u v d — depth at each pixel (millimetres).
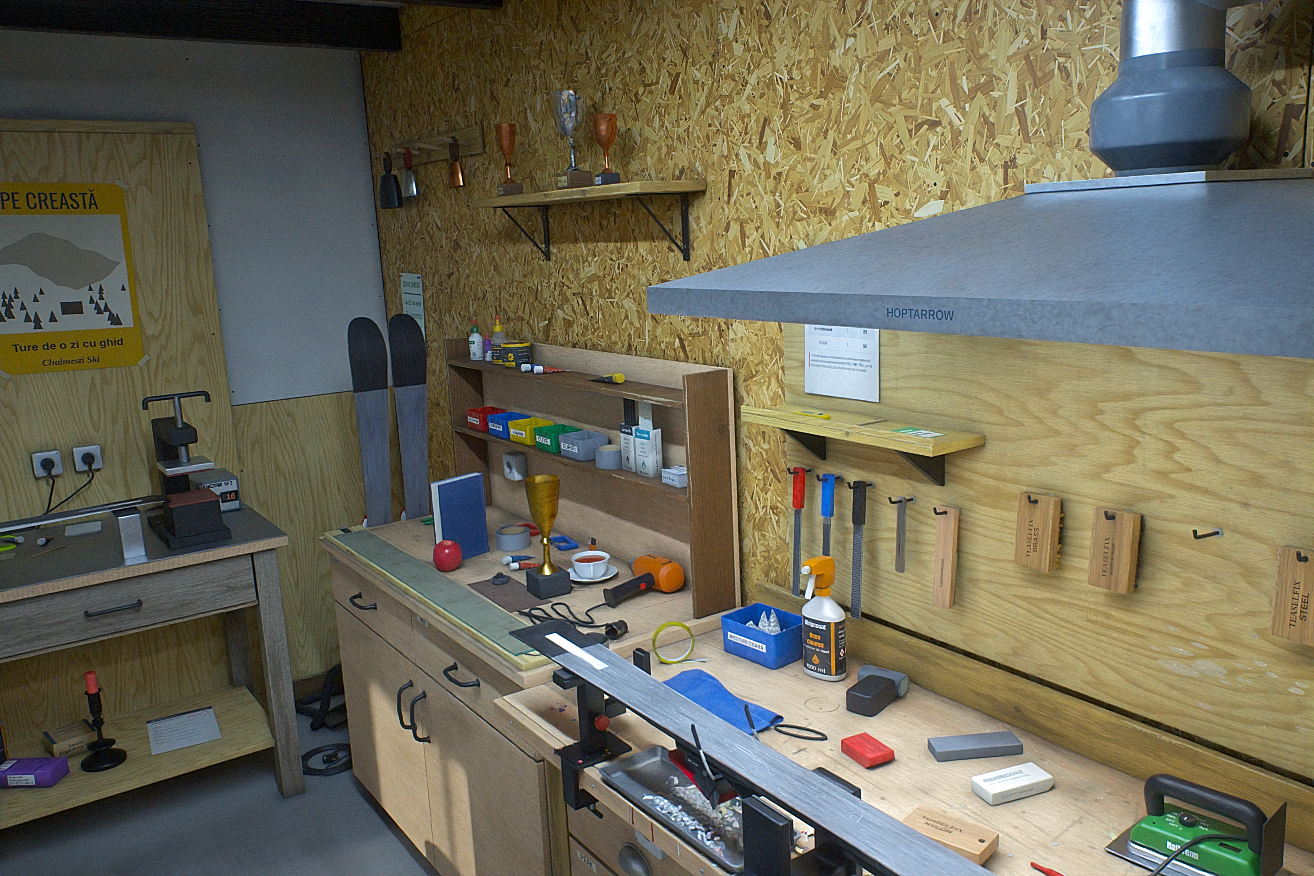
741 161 2367
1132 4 1371
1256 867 1411
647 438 2650
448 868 2886
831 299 1309
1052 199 1396
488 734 2507
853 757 1827
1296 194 1235
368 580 3090
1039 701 1867
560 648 1912
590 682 1773
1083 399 1727
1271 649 1539
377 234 4268
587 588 2767
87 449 3674
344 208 4180
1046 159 1740
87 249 3632
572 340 3113
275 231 4046
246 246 3995
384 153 3891
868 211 2077
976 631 1986
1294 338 875
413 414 3460
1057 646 1842
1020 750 1821
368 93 4126
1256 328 898
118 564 3185
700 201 2512
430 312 3953
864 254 1428
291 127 4029
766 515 2484
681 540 2730
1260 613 1544
